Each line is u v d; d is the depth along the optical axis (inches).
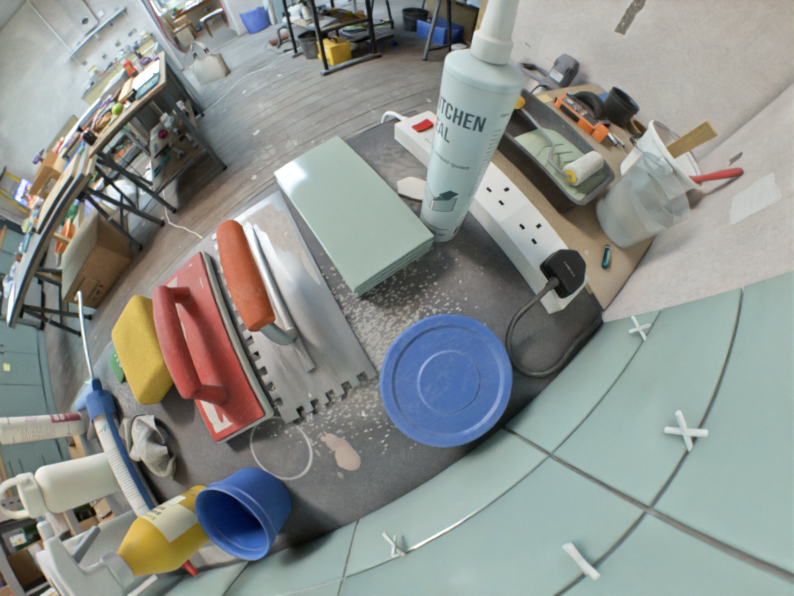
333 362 10.69
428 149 11.41
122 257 47.59
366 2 40.84
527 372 10.38
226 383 9.91
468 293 11.32
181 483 9.65
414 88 59.24
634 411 4.66
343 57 60.54
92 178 48.22
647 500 2.42
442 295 11.32
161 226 52.06
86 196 27.53
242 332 11.15
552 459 5.95
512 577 3.02
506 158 14.06
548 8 15.33
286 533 9.35
